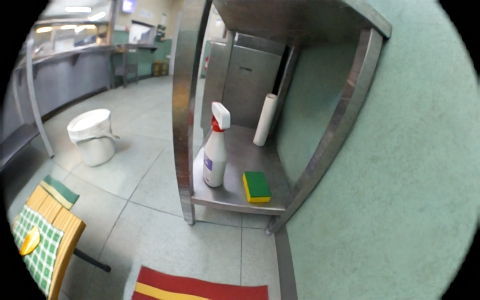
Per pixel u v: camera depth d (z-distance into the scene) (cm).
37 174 25.7
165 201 57.3
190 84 21.8
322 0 13.6
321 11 17.6
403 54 10.8
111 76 175.7
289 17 26.5
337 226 24.8
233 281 36.7
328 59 36.3
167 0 210.7
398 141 14.5
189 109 24.6
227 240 50.2
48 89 52.7
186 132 27.1
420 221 7.8
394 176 14.5
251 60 74.3
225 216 59.4
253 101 89.2
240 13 31.1
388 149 16.5
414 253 6.5
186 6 13.8
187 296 28.0
